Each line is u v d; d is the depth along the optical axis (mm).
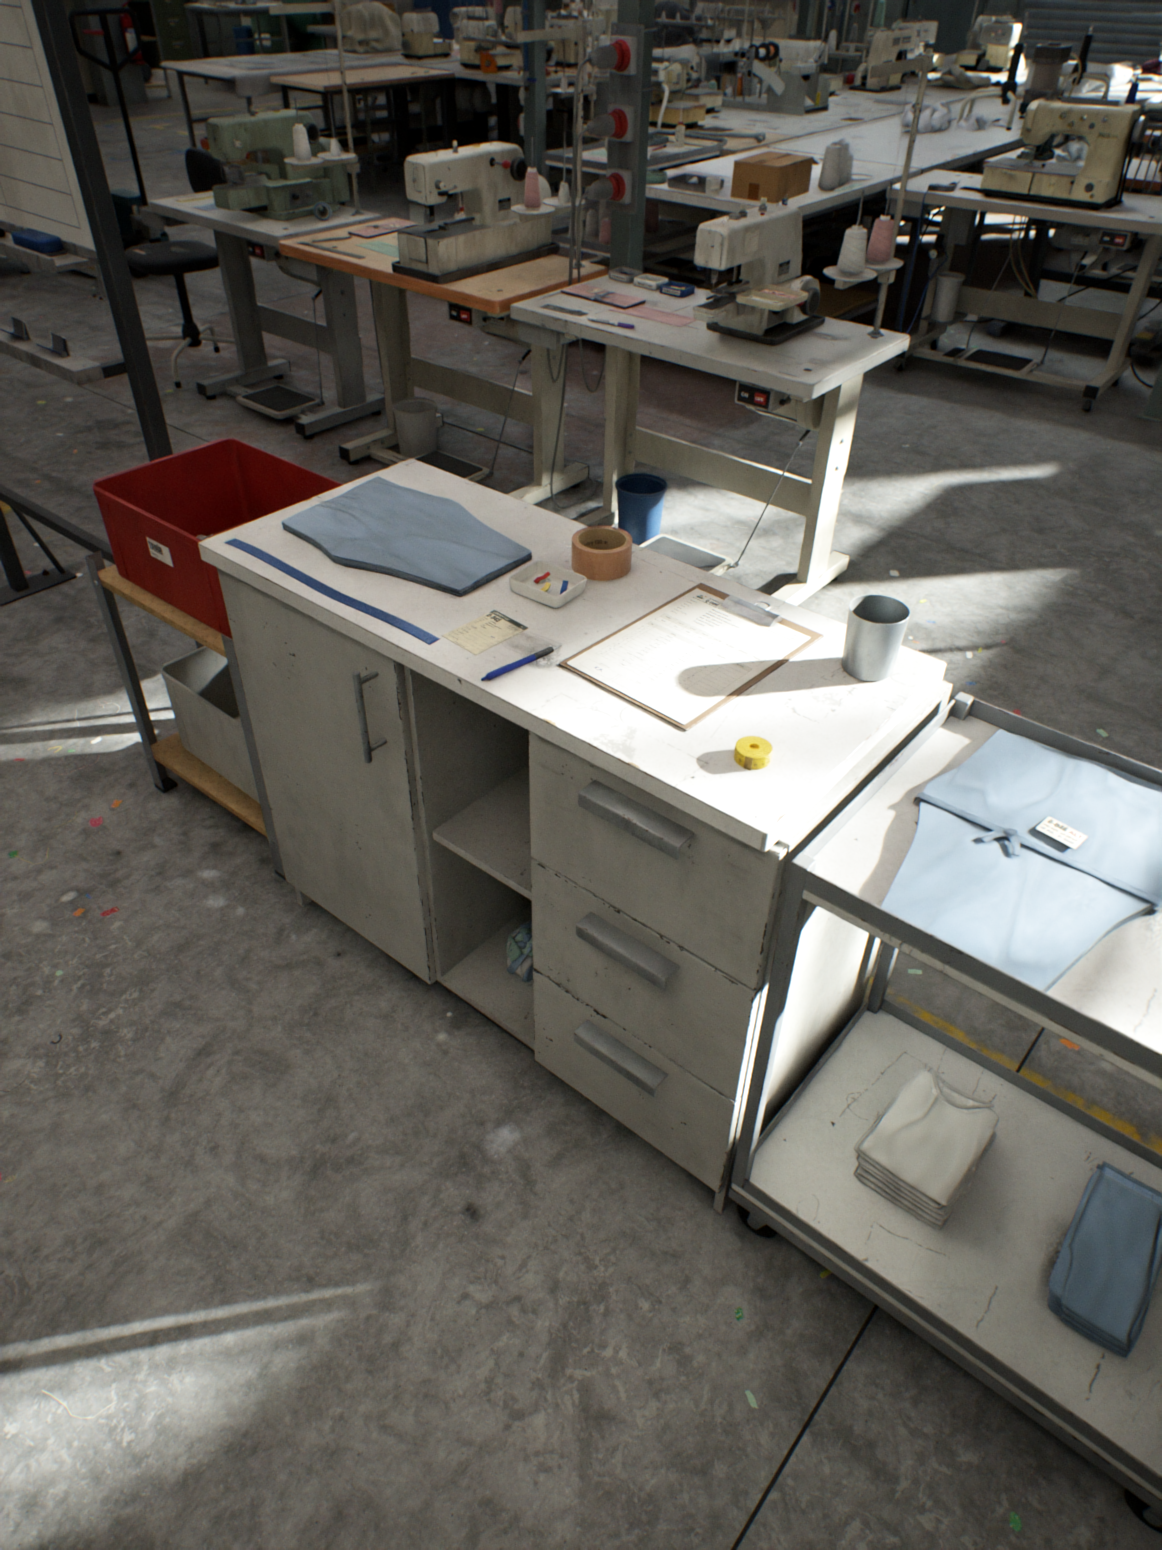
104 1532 1415
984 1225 1602
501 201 3489
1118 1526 1440
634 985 1569
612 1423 1520
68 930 2231
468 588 1632
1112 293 6221
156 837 2458
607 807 1352
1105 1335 1453
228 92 12146
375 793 1801
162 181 8252
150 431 2312
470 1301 1648
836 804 1322
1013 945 1148
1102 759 1412
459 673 1463
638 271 3444
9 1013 2063
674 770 1303
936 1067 1820
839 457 3108
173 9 13353
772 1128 1710
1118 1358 1461
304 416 4438
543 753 1440
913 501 3967
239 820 2509
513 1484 1461
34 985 2116
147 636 3138
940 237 4861
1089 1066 2009
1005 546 3689
